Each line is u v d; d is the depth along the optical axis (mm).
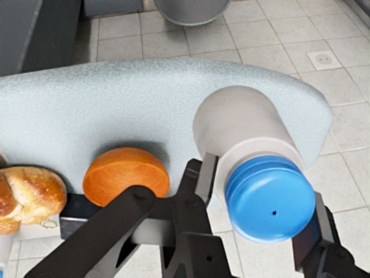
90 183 489
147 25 1239
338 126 883
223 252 106
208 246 106
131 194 124
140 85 412
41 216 541
